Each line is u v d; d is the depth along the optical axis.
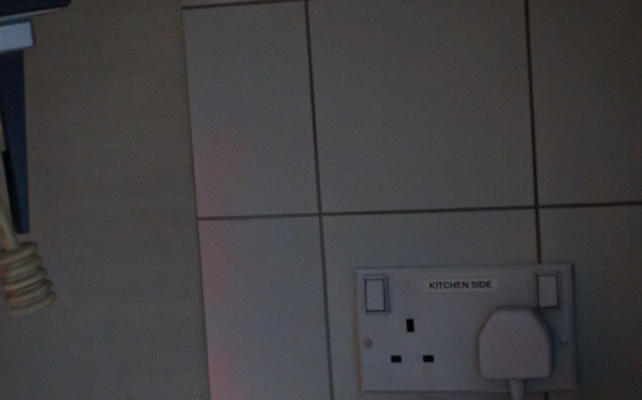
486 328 0.969
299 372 1.050
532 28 0.983
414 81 1.006
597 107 0.978
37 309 0.595
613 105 0.975
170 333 1.079
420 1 0.999
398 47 1.006
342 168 1.025
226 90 1.040
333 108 1.022
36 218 1.096
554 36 0.980
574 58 0.978
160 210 1.071
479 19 0.991
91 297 1.092
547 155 0.989
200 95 1.045
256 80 1.034
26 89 1.086
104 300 1.089
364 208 1.025
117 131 1.072
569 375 0.980
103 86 1.071
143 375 1.088
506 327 0.965
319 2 1.016
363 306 1.010
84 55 1.072
